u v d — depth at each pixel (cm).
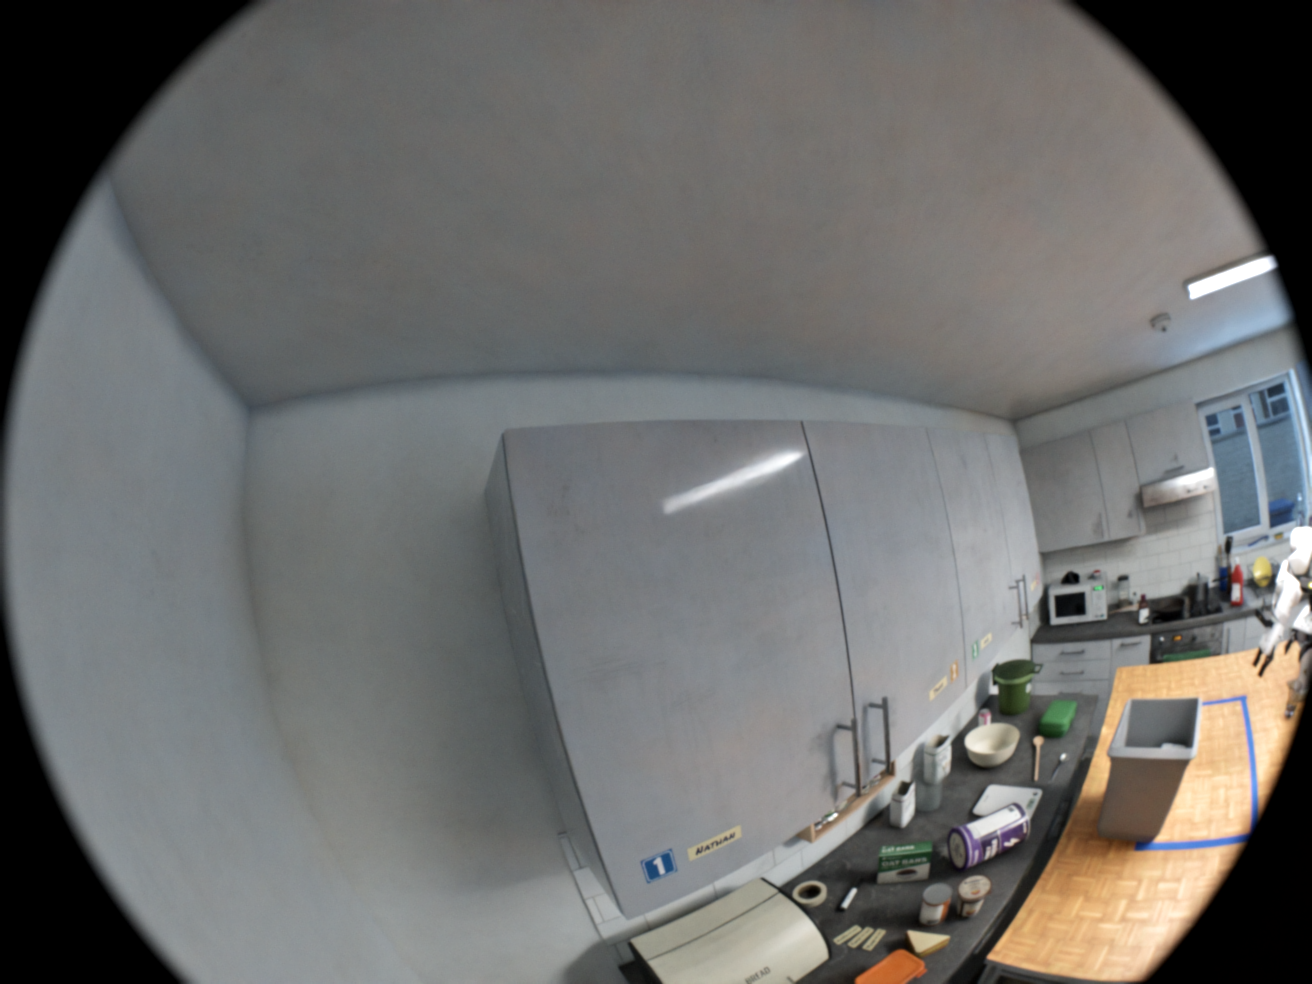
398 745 62.4
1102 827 45.9
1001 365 122.5
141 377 19.9
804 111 29.9
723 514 61.8
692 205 46.5
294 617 57.5
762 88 26.9
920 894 67.0
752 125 32.6
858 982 42.3
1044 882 46.6
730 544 61.5
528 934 61.9
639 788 49.3
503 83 22.1
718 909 71.4
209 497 41.2
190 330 29.6
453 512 75.4
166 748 17.8
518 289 57.7
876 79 23.1
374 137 22.2
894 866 76.8
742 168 40.0
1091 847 45.1
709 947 59.1
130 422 19.0
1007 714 135.2
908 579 81.3
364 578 65.6
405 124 22.5
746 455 65.6
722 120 31.8
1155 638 116.5
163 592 25.9
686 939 62.3
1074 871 42.3
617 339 81.5
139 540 21.7
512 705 74.1
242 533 53.1
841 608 70.5
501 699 73.4
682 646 55.5
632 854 46.8
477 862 62.9
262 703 47.5
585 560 51.7
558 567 50.1
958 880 65.0
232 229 21.3
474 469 78.4
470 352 72.0
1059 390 165.2
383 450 70.4
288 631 56.4
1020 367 125.2
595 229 48.4
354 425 68.0
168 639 25.1
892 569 78.9
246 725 39.4
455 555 74.3
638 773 49.7
